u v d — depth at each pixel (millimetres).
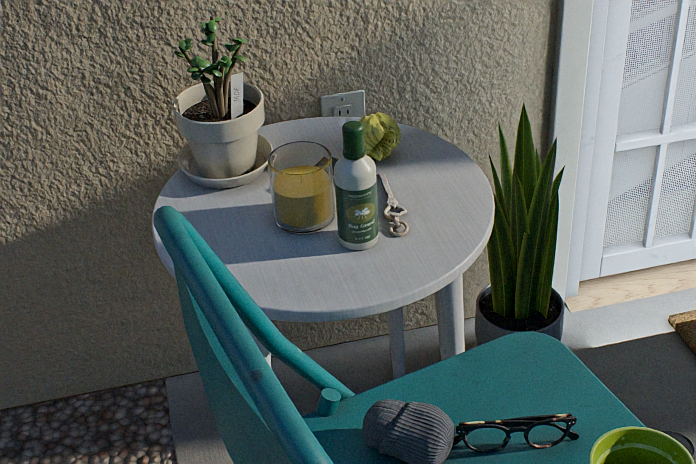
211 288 770
